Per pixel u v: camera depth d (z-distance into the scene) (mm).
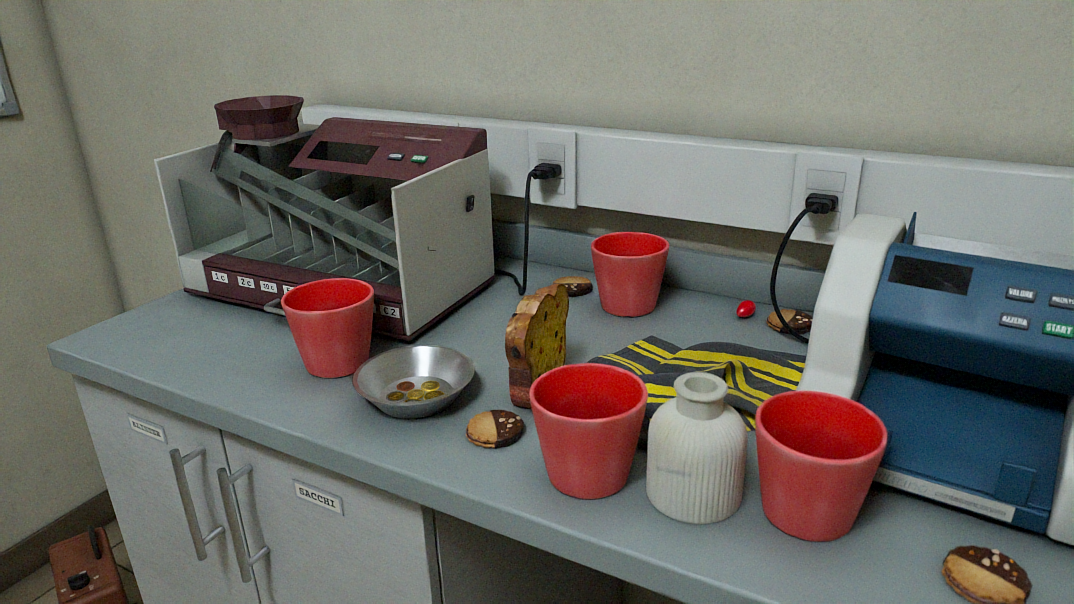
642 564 645
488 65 1195
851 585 608
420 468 762
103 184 1831
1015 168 869
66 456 1927
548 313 852
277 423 844
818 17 942
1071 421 644
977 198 885
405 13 1235
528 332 803
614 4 1062
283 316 1101
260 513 960
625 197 1107
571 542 677
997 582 592
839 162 937
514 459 772
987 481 666
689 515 674
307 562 948
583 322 1058
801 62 971
